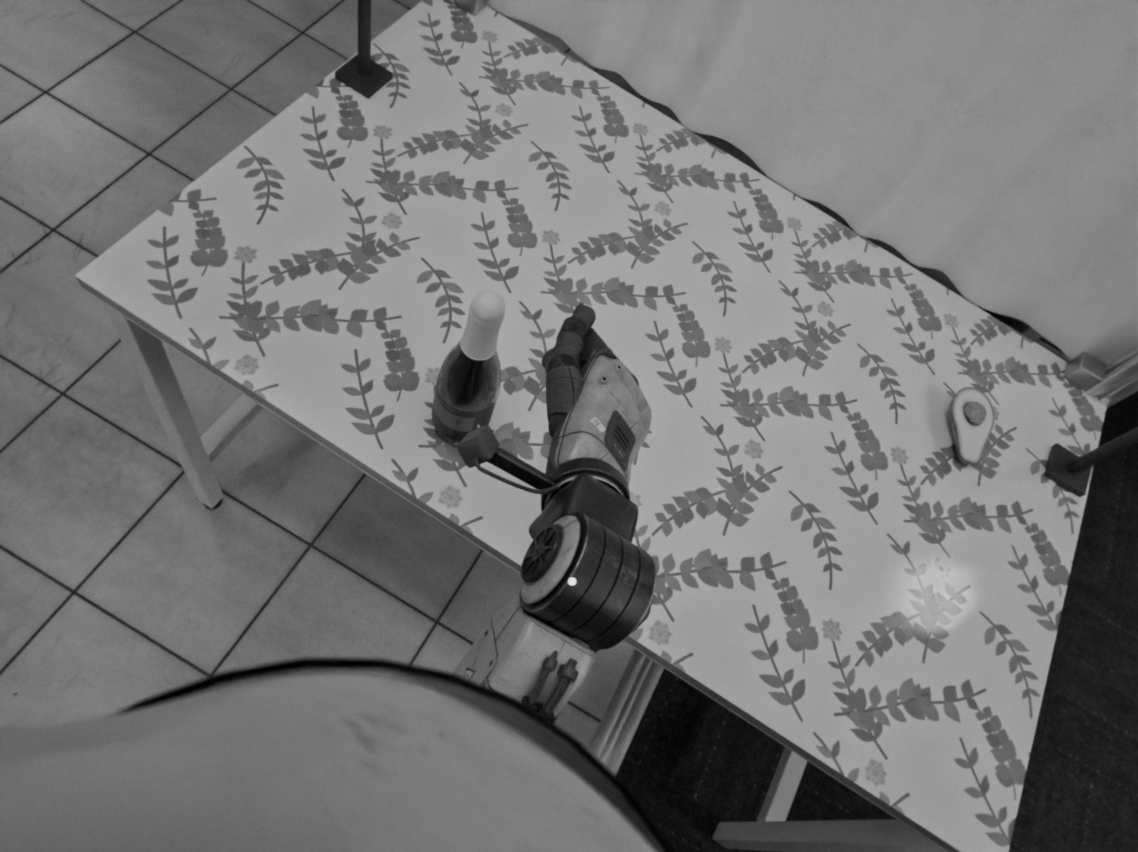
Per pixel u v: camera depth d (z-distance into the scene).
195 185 1.021
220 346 0.932
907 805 0.883
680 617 0.918
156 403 1.200
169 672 1.446
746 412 1.067
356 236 1.045
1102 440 2.246
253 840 0.087
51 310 1.694
